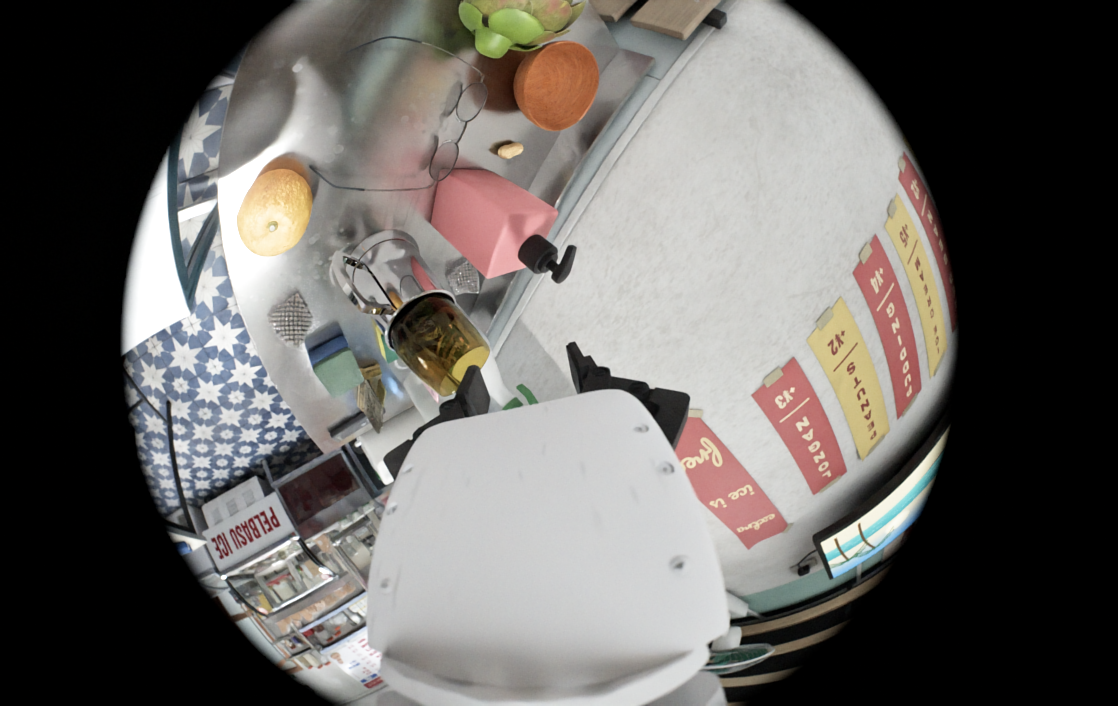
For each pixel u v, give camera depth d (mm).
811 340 188
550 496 52
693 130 196
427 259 307
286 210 84
